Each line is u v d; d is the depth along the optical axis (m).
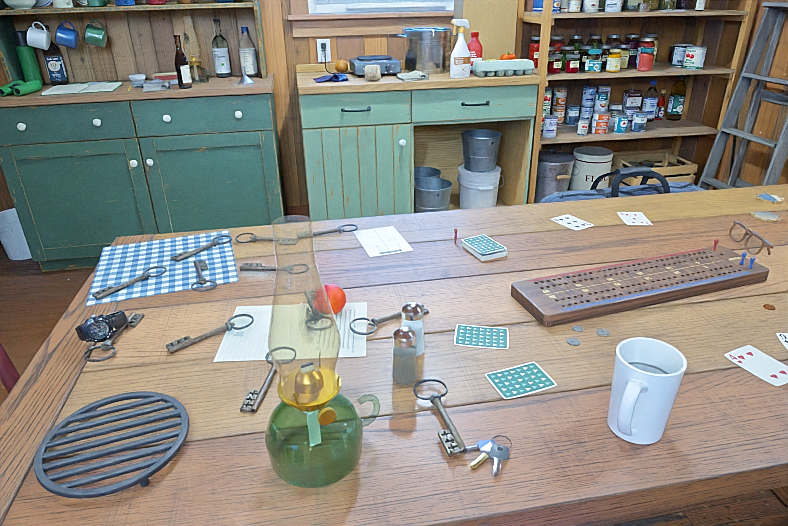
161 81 2.693
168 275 1.126
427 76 2.707
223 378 0.823
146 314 0.990
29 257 3.005
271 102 2.724
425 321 0.954
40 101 2.447
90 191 2.675
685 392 0.775
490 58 2.962
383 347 0.888
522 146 3.018
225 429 0.726
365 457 0.678
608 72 2.994
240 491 0.634
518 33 3.126
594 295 0.977
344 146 2.749
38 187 2.624
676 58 3.144
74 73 2.848
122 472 0.641
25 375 0.835
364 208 2.911
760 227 1.300
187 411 0.758
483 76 2.739
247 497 0.626
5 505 0.619
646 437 0.679
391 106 2.703
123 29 2.801
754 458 0.663
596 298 0.968
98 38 2.600
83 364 0.859
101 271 1.147
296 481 0.646
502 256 1.178
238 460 0.676
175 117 2.589
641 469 0.652
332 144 2.734
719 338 0.893
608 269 1.068
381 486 0.638
